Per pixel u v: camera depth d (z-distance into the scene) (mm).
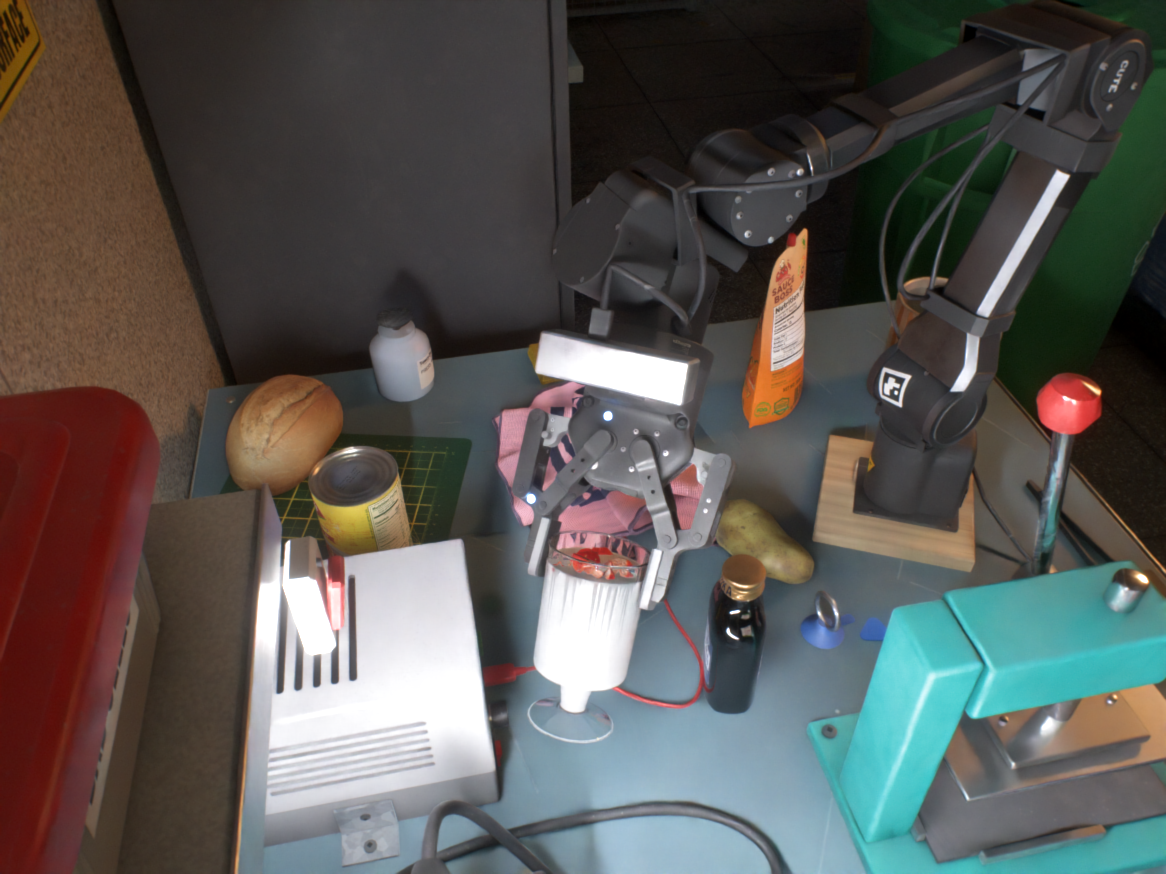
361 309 1220
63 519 215
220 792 244
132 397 879
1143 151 1626
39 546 209
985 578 845
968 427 811
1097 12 1670
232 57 993
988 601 556
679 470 587
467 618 634
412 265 1194
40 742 172
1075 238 1752
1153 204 1760
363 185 1113
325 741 602
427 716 604
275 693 592
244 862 234
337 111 1051
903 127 593
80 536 211
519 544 885
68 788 172
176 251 1108
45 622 193
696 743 727
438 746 629
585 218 560
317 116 1050
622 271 527
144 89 997
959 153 1707
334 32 997
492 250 1202
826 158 571
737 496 928
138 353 915
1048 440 985
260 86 1018
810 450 977
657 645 796
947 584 841
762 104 3580
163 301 1025
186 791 244
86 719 183
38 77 762
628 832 674
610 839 671
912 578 847
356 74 1029
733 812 684
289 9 974
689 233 561
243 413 912
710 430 1004
